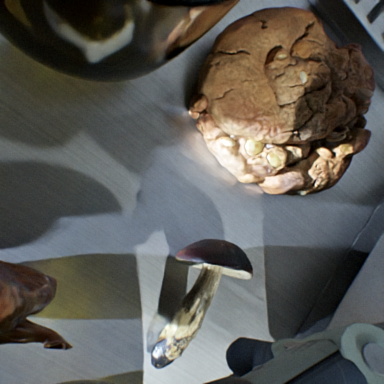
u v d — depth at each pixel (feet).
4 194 0.512
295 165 0.662
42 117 0.535
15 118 0.521
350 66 0.665
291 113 0.609
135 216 0.586
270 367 0.234
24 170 0.523
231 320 0.652
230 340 0.649
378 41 0.744
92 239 0.557
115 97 0.579
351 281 0.770
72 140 0.551
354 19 0.726
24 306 0.378
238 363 0.374
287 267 0.706
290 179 0.646
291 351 0.251
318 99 0.622
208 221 0.640
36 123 0.532
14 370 0.513
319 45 0.635
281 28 0.610
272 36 0.601
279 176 0.644
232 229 0.659
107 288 0.565
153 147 0.602
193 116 0.619
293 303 0.708
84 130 0.558
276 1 0.713
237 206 0.665
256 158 0.624
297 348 0.252
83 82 0.560
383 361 0.249
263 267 0.683
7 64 0.521
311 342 0.255
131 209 0.584
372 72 0.702
